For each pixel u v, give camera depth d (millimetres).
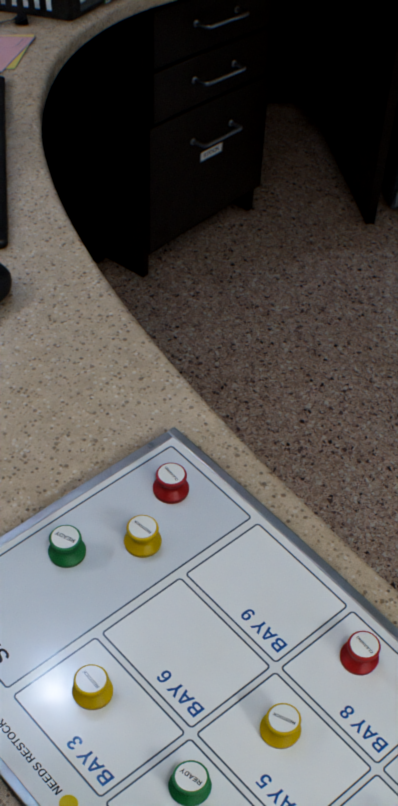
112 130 1721
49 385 836
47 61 1183
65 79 1644
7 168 1023
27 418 816
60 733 660
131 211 1879
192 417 816
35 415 818
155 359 852
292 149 2325
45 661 688
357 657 665
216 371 1875
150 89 1580
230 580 722
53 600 713
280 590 718
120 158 1772
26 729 661
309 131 2382
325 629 701
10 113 1098
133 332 871
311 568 727
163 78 1571
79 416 817
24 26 1261
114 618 705
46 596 715
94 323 877
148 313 1964
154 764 648
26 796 635
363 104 1975
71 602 712
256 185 2075
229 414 1817
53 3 1241
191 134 1759
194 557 732
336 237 2115
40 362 851
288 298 1994
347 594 716
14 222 964
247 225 2131
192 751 653
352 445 1780
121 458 793
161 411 820
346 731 660
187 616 706
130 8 1332
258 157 1998
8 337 869
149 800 635
